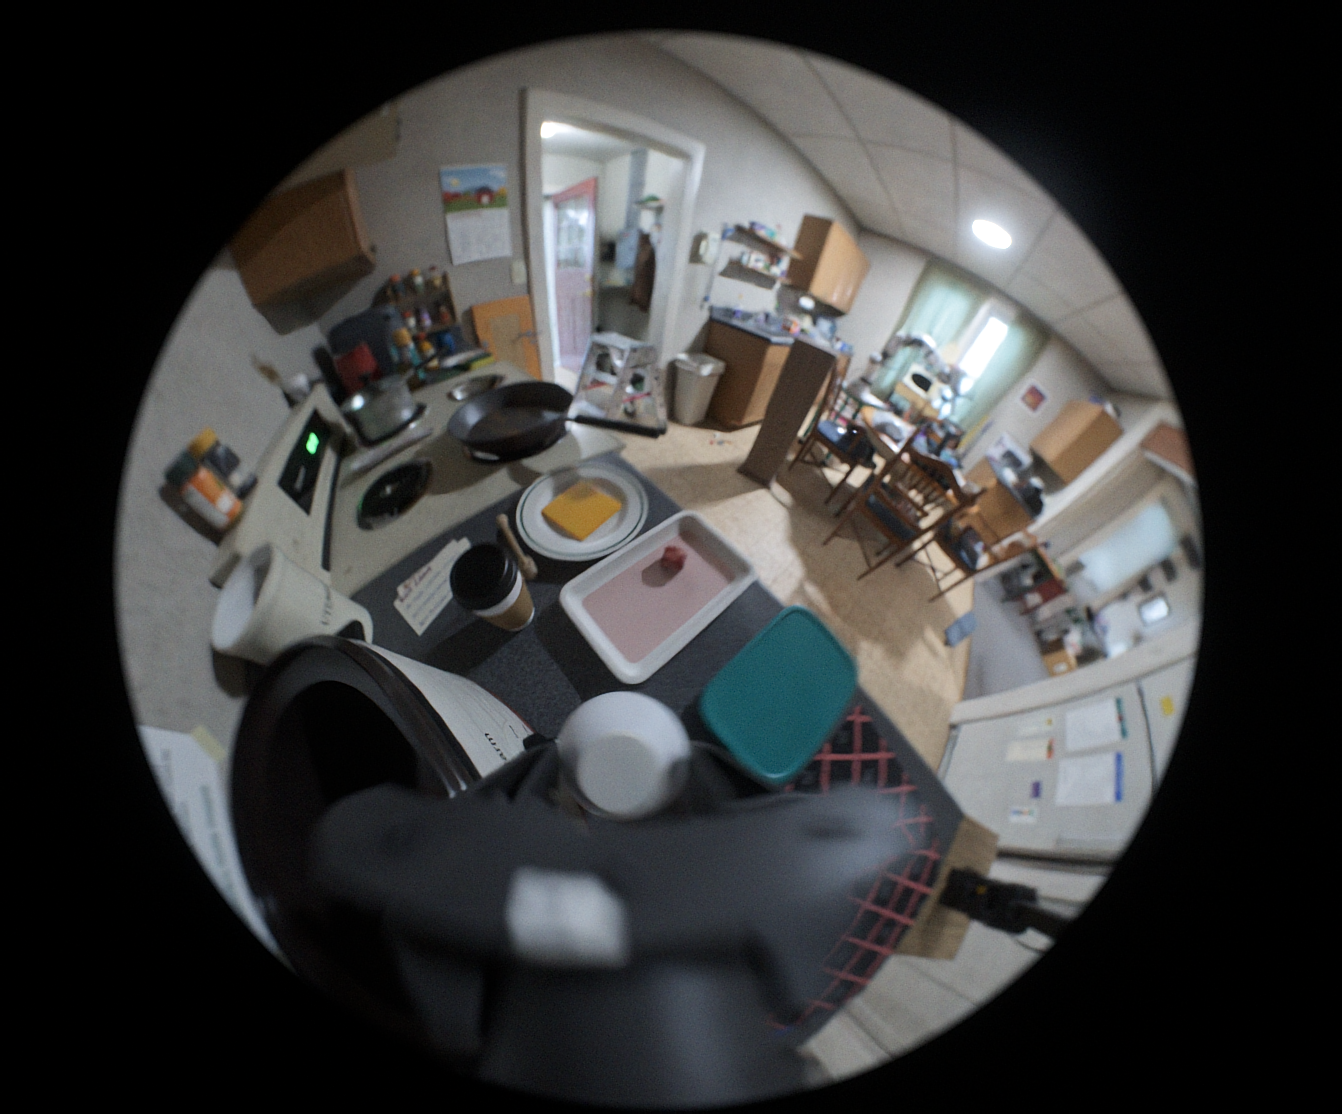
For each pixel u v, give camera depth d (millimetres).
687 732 250
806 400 1295
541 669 264
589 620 295
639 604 313
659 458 1905
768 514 1746
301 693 85
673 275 1205
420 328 668
